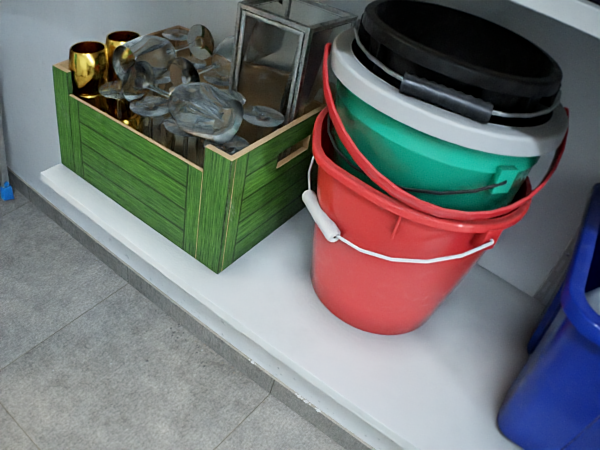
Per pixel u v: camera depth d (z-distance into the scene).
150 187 0.771
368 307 0.654
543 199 0.699
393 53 0.483
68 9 1.293
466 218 0.487
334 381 0.631
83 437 1.322
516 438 0.549
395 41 0.461
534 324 0.721
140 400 1.428
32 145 1.817
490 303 0.751
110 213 0.842
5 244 1.851
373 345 0.678
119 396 1.431
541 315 0.679
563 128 0.461
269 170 0.715
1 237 1.877
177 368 1.522
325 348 0.670
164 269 0.764
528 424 0.524
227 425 1.390
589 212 0.524
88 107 0.787
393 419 0.592
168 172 0.723
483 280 0.789
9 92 1.759
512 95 0.440
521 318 0.730
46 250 1.847
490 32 0.568
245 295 0.732
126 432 1.347
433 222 0.502
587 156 0.621
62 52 1.406
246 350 1.468
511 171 0.464
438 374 0.645
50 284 1.727
